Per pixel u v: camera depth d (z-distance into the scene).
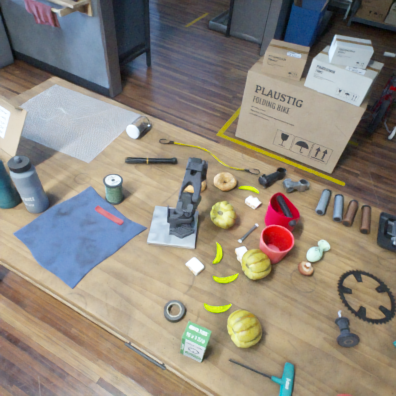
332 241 1.169
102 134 1.449
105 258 1.038
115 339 1.704
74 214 1.143
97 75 3.100
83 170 1.290
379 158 2.932
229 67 3.833
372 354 0.920
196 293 0.989
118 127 1.493
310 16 3.887
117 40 3.071
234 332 0.884
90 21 2.738
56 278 0.981
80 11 2.645
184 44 4.128
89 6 2.626
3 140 1.191
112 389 1.557
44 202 1.121
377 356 0.917
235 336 0.878
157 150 1.412
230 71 3.770
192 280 1.016
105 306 0.938
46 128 1.440
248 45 4.286
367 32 4.951
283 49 2.419
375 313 1.001
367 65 2.265
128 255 1.054
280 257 1.037
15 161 0.988
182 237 1.094
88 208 1.166
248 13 4.140
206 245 1.107
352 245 1.166
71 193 1.206
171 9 4.867
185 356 0.869
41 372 1.579
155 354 0.870
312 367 0.881
